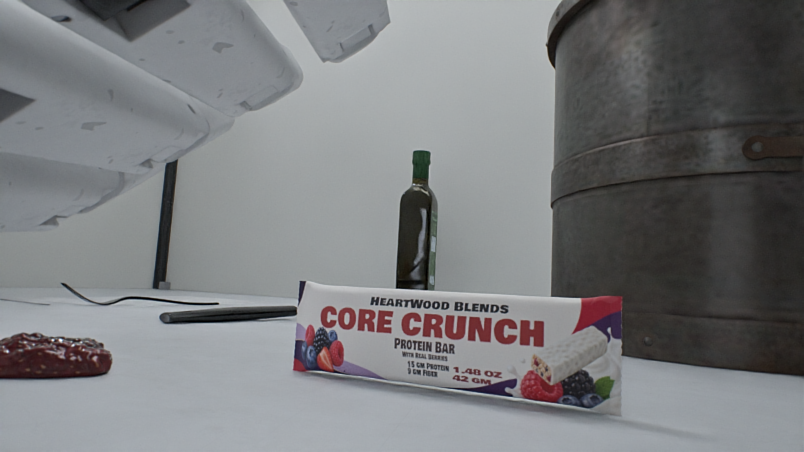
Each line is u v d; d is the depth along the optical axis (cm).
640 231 36.2
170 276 123.2
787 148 31.6
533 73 90.9
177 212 124.8
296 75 9.2
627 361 33.4
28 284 98.1
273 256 110.7
